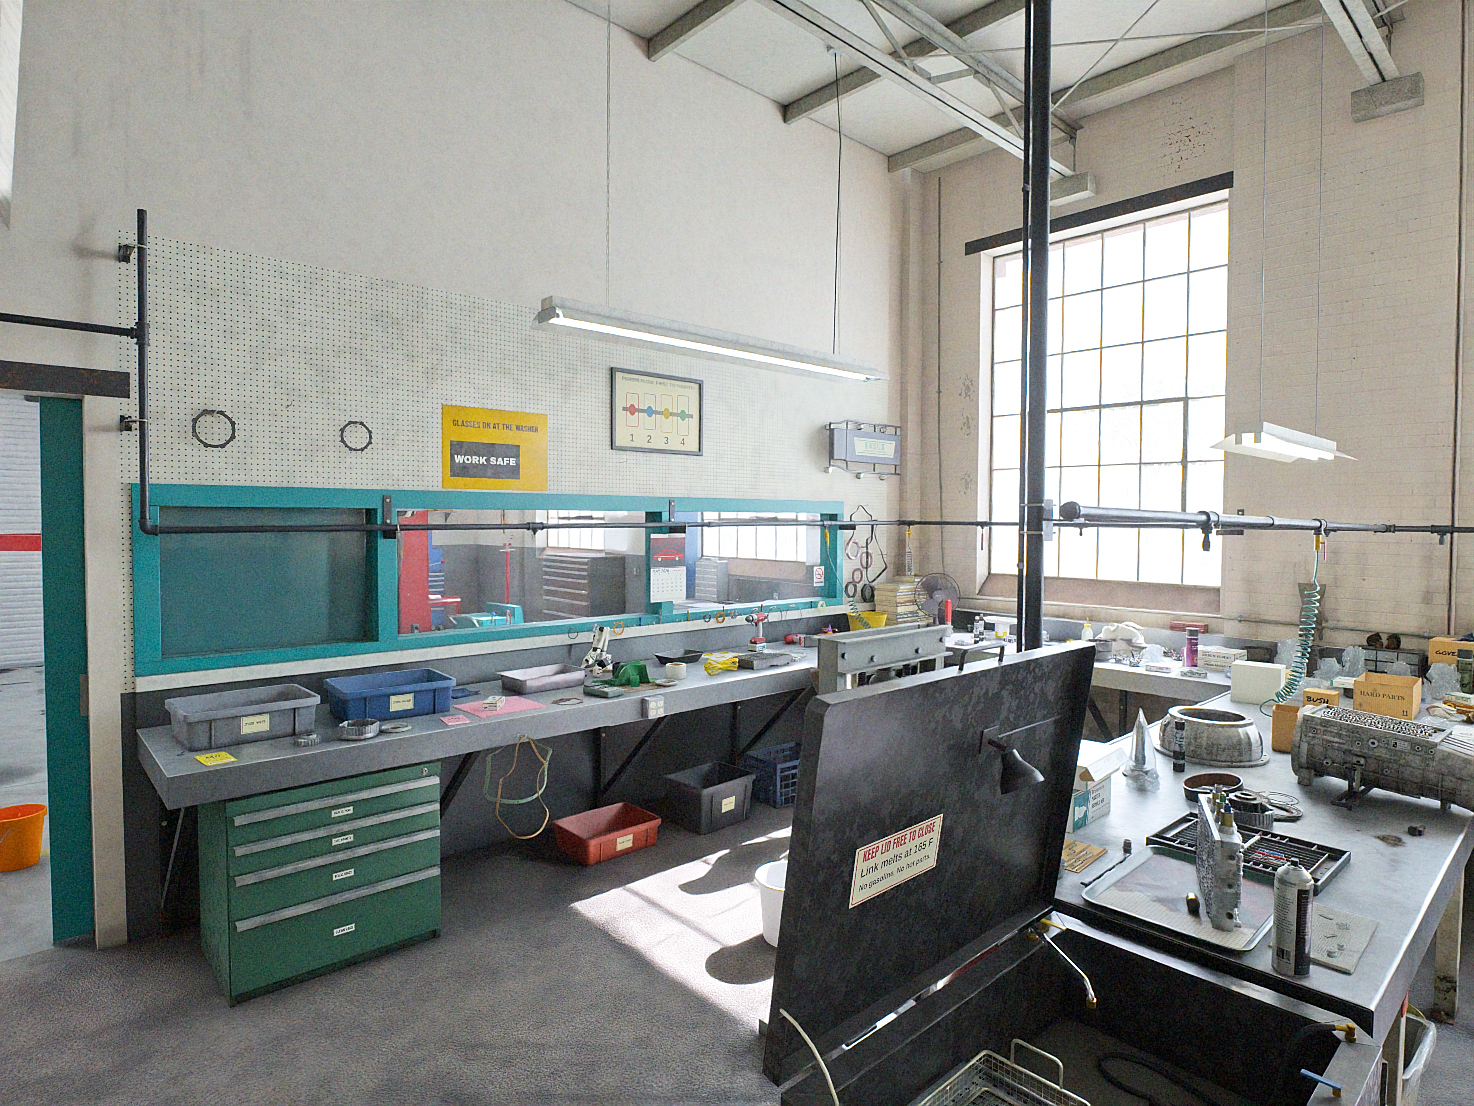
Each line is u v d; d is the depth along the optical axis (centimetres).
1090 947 181.2
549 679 426.6
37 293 318.7
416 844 343.5
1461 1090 257.8
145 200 341.4
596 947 346.6
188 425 354.4
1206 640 539.3
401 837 337.7
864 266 659.3
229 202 362.1
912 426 708.5
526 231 459.7
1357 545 479.6
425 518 775.9
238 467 367.8
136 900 345.8
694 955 341.0
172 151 347.1
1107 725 600.6
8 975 317.6
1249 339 519.5
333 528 380.2
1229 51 515.3
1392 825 243.0
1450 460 447.5
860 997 149.7
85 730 346.6
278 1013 297.1
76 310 327.1
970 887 171.1
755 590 871.8
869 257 663.3
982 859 172.6
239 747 318.2
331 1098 253.8
